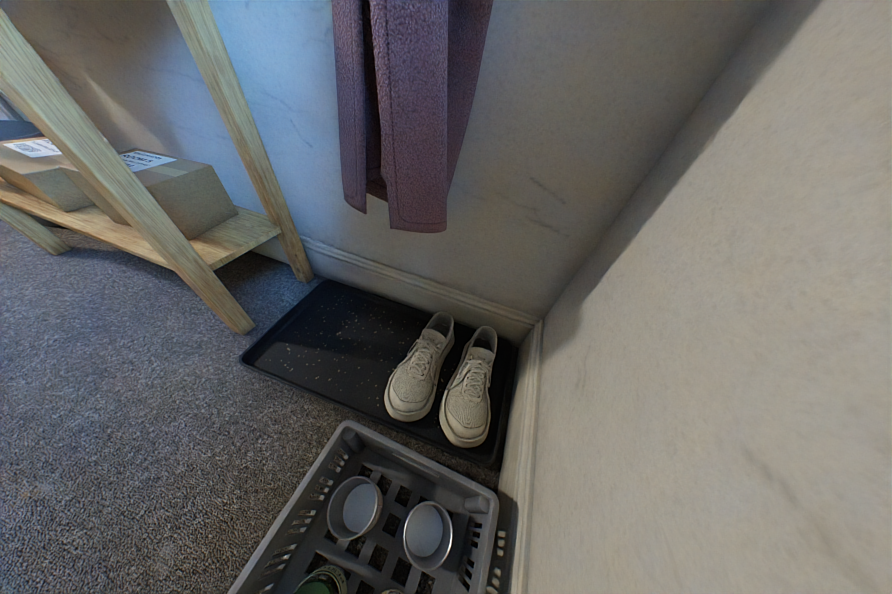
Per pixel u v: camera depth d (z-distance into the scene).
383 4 0.209
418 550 0.399
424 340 0.571
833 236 0.136
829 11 0.181
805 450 0.119
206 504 0.413
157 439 0.465
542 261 0.524
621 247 0.365
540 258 0.521
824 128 0.158
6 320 0.583
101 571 0.351
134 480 0.421
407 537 0.407
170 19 0.443
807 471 0.116
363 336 0.681
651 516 0.181
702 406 0.173
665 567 0.161
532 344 0.596
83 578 0.345
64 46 0.562
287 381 0.564
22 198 0.580
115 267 0.738
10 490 0.394
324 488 0.448
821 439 0.115
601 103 0.330
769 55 0.221
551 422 0.392
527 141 0.387
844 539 0.100
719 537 0.139
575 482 0.281
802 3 0.206
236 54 0.446
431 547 0.403
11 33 0.253
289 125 0.507
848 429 0.109
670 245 0.262
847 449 0.107
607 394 0.280
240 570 0.369
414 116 0.263
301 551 0.383
